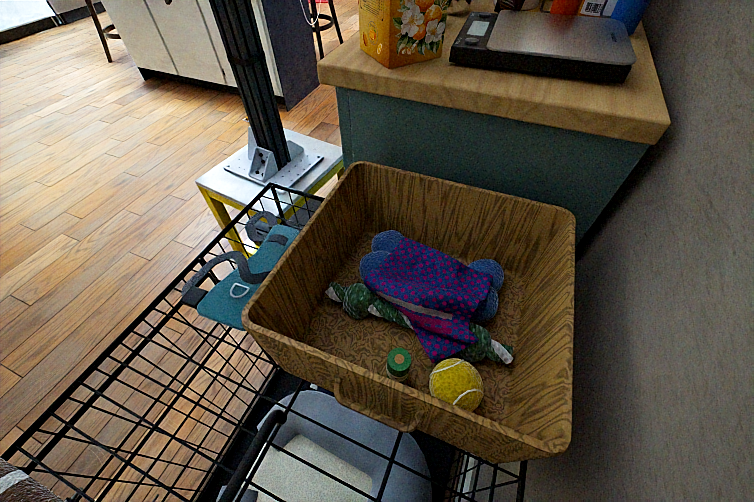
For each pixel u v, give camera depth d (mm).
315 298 489
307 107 2213
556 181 456
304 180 968
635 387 301
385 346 464
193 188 1683
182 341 1148
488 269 486
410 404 310
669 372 265
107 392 1041
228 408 1006
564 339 319
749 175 248
